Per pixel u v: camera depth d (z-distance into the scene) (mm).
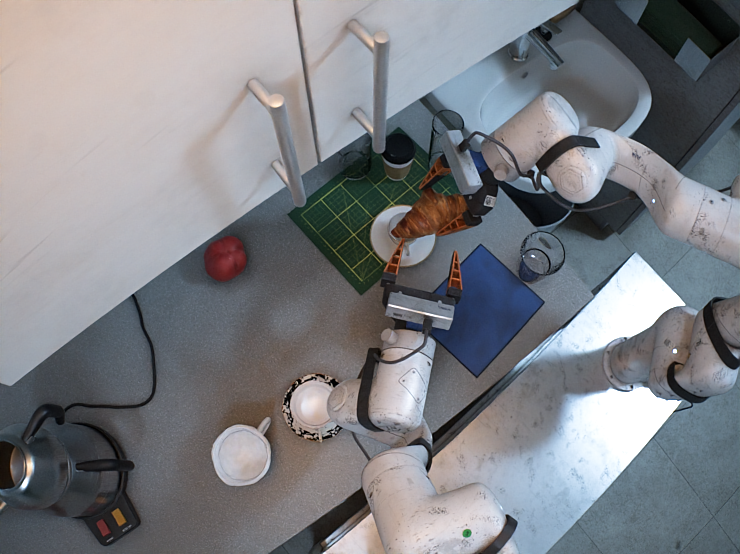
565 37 1427
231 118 464
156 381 1095
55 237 426
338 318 1137
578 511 1181
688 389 924
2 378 522
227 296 1152
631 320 1323
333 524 1837
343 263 1170
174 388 1091
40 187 374
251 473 1008
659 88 1483
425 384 835
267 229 1198
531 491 1199
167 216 514
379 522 676
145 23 328
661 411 1250
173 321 1135
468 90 1367
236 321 1135
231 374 1101
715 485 1842
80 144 371
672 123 1518
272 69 448
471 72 1385
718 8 1144
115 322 1134
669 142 1575
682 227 730
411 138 1262
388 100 610
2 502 791
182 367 1105
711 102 1344
